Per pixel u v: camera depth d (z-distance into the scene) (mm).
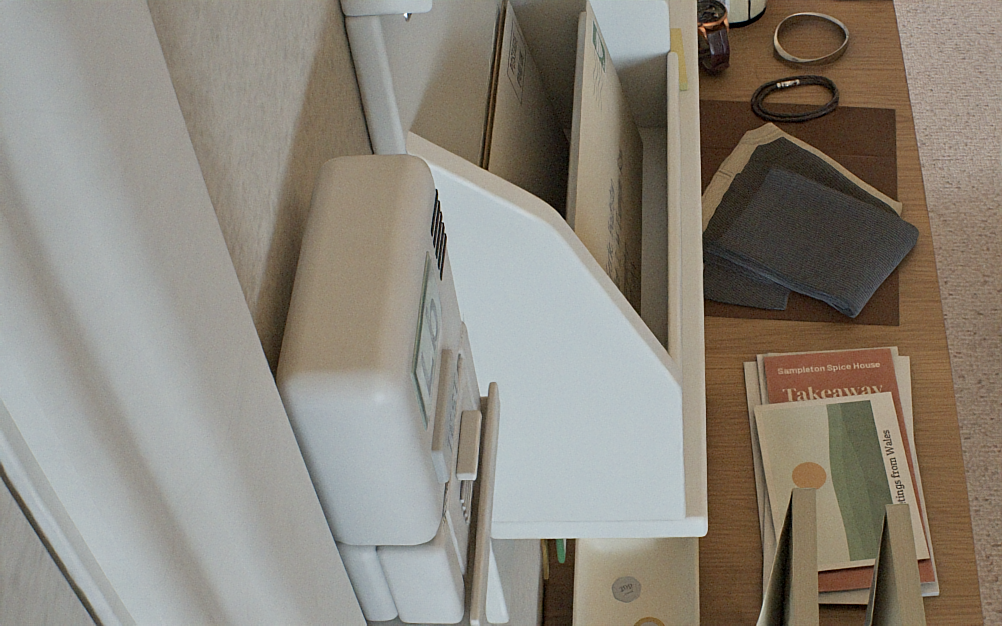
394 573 437
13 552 240
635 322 611
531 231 562
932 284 1245
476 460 456
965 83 2650
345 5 479
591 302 594
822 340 1213
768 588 904
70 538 262
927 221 1287
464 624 462
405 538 421
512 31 784
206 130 346
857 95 1384
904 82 1394
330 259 395
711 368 1201
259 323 392
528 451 673
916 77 2663
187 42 331
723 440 1159
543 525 722
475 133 704
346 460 392
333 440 385
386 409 376
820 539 1091
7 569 237
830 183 1290
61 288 239
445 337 439
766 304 1232
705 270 1254
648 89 854
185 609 297
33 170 224
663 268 812
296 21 428
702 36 1368
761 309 1234
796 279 1230
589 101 749
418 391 391
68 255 240
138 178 253
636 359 622
